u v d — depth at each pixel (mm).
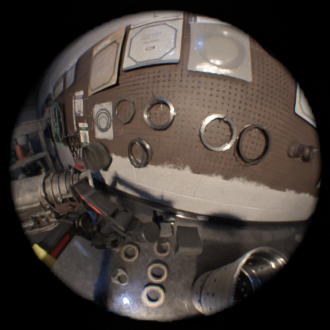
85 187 263
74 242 306
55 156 1250
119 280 218
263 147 279
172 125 374
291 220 339
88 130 521
